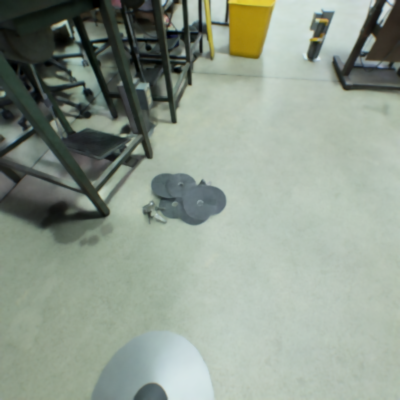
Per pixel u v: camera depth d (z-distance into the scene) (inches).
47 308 27.72
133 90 33.54
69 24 86.17
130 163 43.53
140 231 34.52
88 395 22.58
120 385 22.30
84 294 28.74
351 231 34.18
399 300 27.94
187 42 55.69
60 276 30.22
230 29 71.97
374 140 48.00
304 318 26.79
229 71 70.25
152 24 101.33
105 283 29.60
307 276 29.95
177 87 50.68
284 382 23.09
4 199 38.69
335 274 30.08
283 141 48.11
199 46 78.43
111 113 53.25
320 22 66.11
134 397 21.35
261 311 27.32
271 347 25.00
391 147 46.49
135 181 41.14
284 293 28.61
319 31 69.17
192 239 33.58
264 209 36.93
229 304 27.85
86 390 22.82
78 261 31.54
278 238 33.56
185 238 33.70
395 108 55.85
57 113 44.72
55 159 45.10
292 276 29.97
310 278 29.78
